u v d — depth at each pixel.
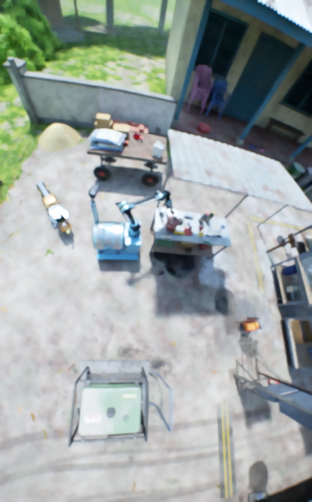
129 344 2.364
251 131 5.031
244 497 1.808
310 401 1.532
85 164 3.480
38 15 4.494
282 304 3.002
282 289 3.093
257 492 1.834
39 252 2.577
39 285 2.392
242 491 1.834
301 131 5.237
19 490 1.441
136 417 1.375
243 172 1.343
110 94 3.265
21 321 2.147
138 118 3.800
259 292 3.154
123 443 1.845
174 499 1.685
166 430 1.998
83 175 3.351
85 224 2.942
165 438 1.956
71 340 2.213
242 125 5.058
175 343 2.500
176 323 2.624
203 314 2.767
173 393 2.208
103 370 1.918
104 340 2.313
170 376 2.295
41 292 2.362
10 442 1.597
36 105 3.354
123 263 2.823
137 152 2.893
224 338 2.675
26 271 2.420
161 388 2.207
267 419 2.276
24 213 2.766
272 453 2.087
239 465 1.960
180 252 2.940
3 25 3.600
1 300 2.181
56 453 1.658
